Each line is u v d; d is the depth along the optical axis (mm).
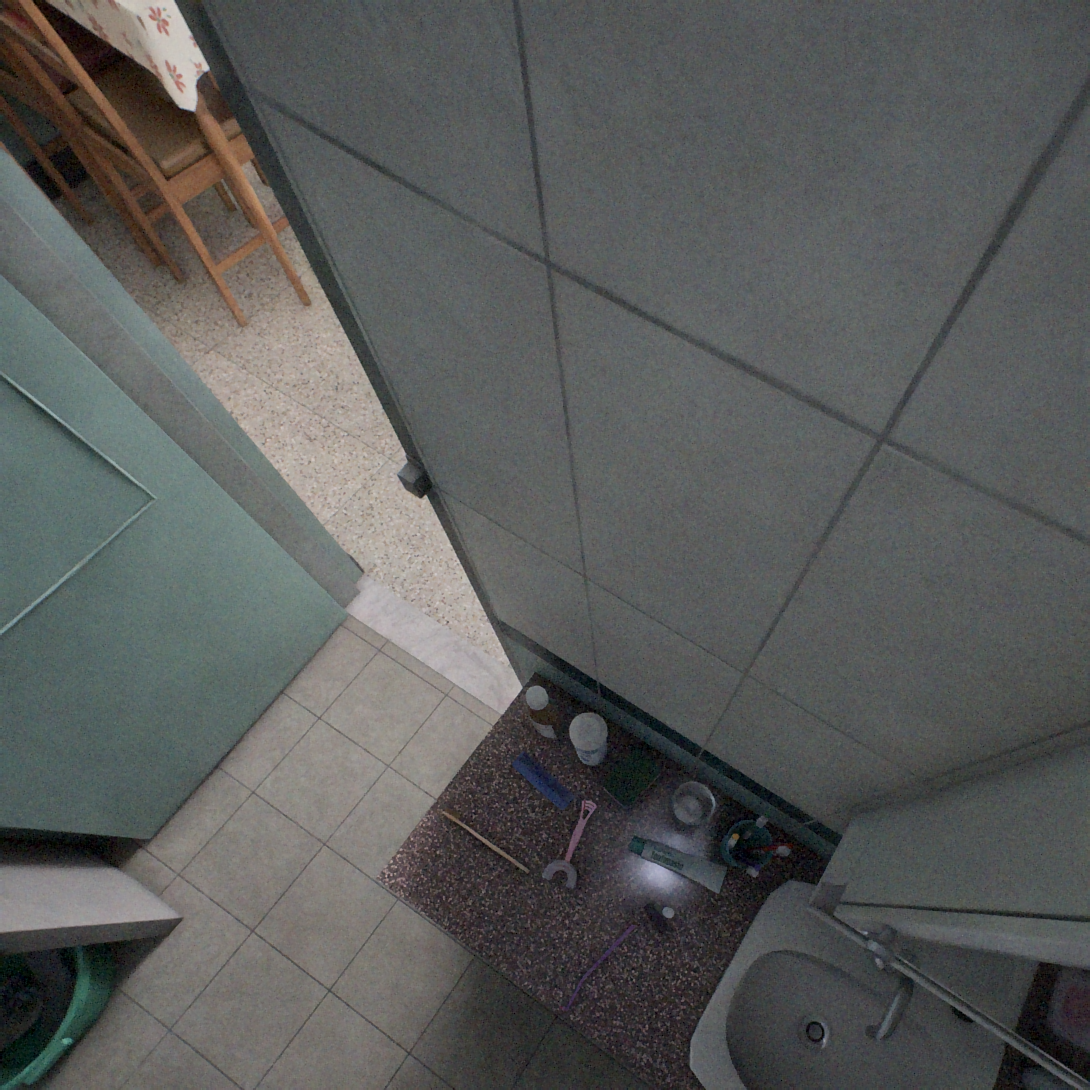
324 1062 1536
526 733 1011
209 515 1339
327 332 2317
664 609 535
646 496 404
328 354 2283
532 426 414
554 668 950
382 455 2148
